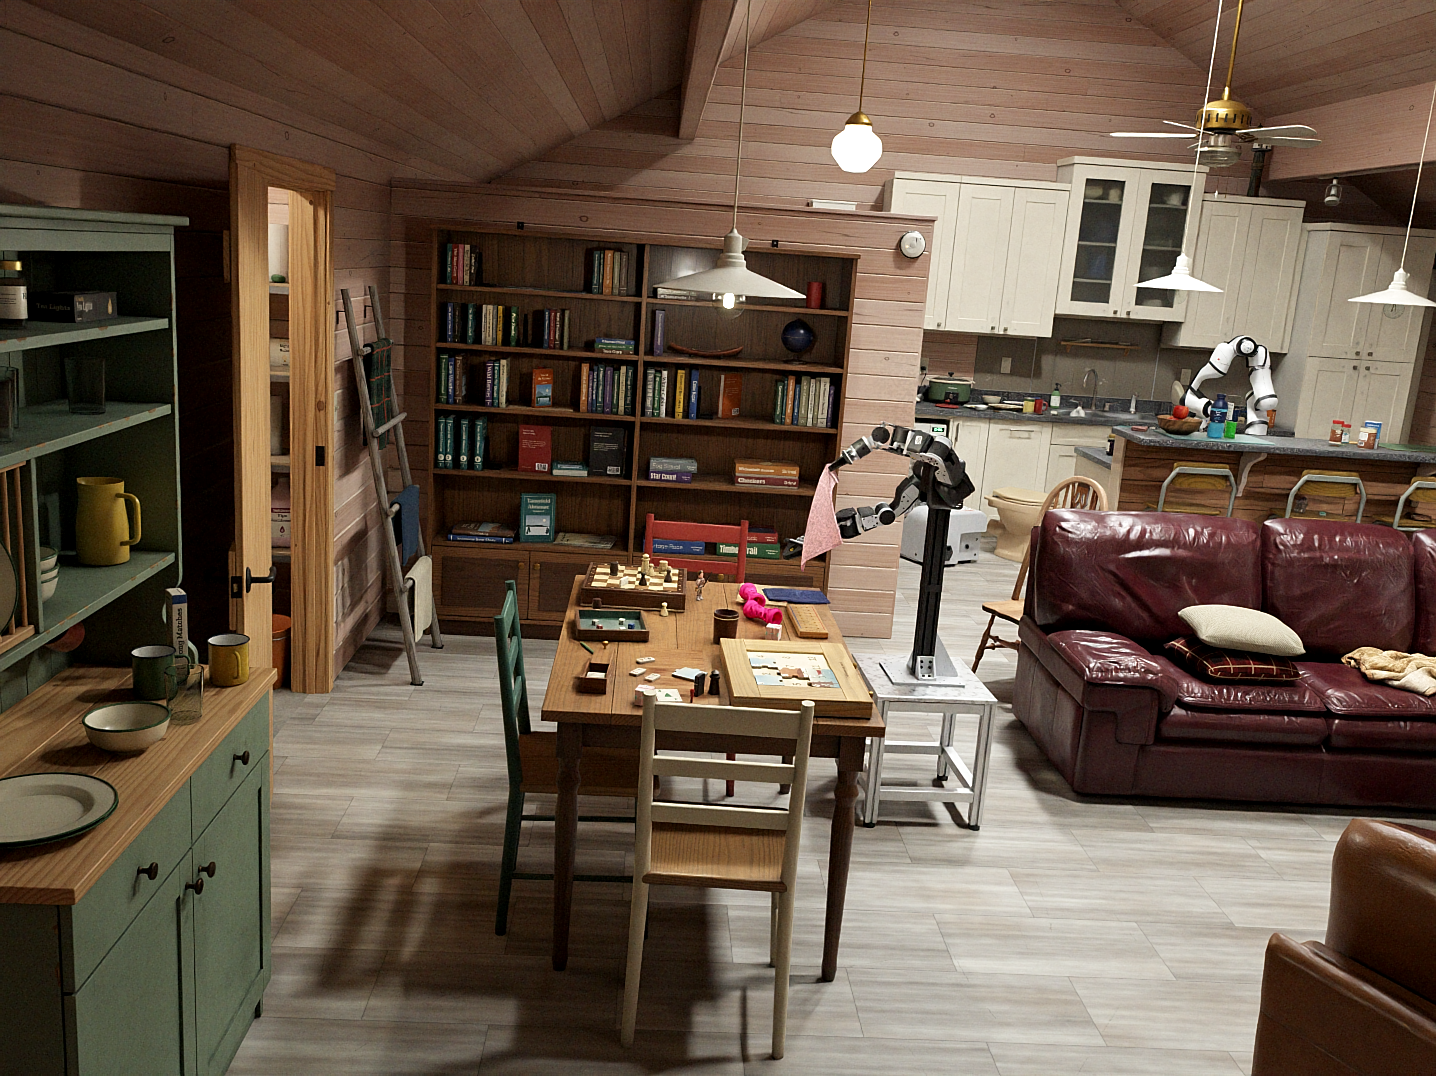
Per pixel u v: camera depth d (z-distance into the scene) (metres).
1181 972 3.441
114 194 2.853
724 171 8.845
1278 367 9.086
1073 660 4.487
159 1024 2.273
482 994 3.117
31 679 2.566
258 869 2.829
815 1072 2.906
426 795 4.201
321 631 4.996
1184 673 4.586
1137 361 9.261
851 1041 3.032
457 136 6.299
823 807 4.321
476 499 6.074
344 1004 3.039
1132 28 8.748
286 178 4.086
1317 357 8.690
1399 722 4.479
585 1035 2.983
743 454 6.080
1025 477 8.821
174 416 2.647
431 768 4.416
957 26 8.696
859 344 5.999
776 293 3.308
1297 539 4.961
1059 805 4.475
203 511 3.543
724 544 5.874
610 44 5.887
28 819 2.014
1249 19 7.690
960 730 5.139
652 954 3.345
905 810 4.343
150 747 2.347
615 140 8.768
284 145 4.104
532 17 4.580
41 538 2.573
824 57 8.717
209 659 2.675
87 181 2.716
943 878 3.876
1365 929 1.985
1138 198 8.634
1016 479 8.821
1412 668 4.635
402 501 5.168
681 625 3.786
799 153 8.840
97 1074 1.996
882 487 6.160
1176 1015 3.237
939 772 4.606
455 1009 3.049
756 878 2.879
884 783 4.558
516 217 5.803
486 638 5.898
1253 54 8.100
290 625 5.151
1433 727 4.475
